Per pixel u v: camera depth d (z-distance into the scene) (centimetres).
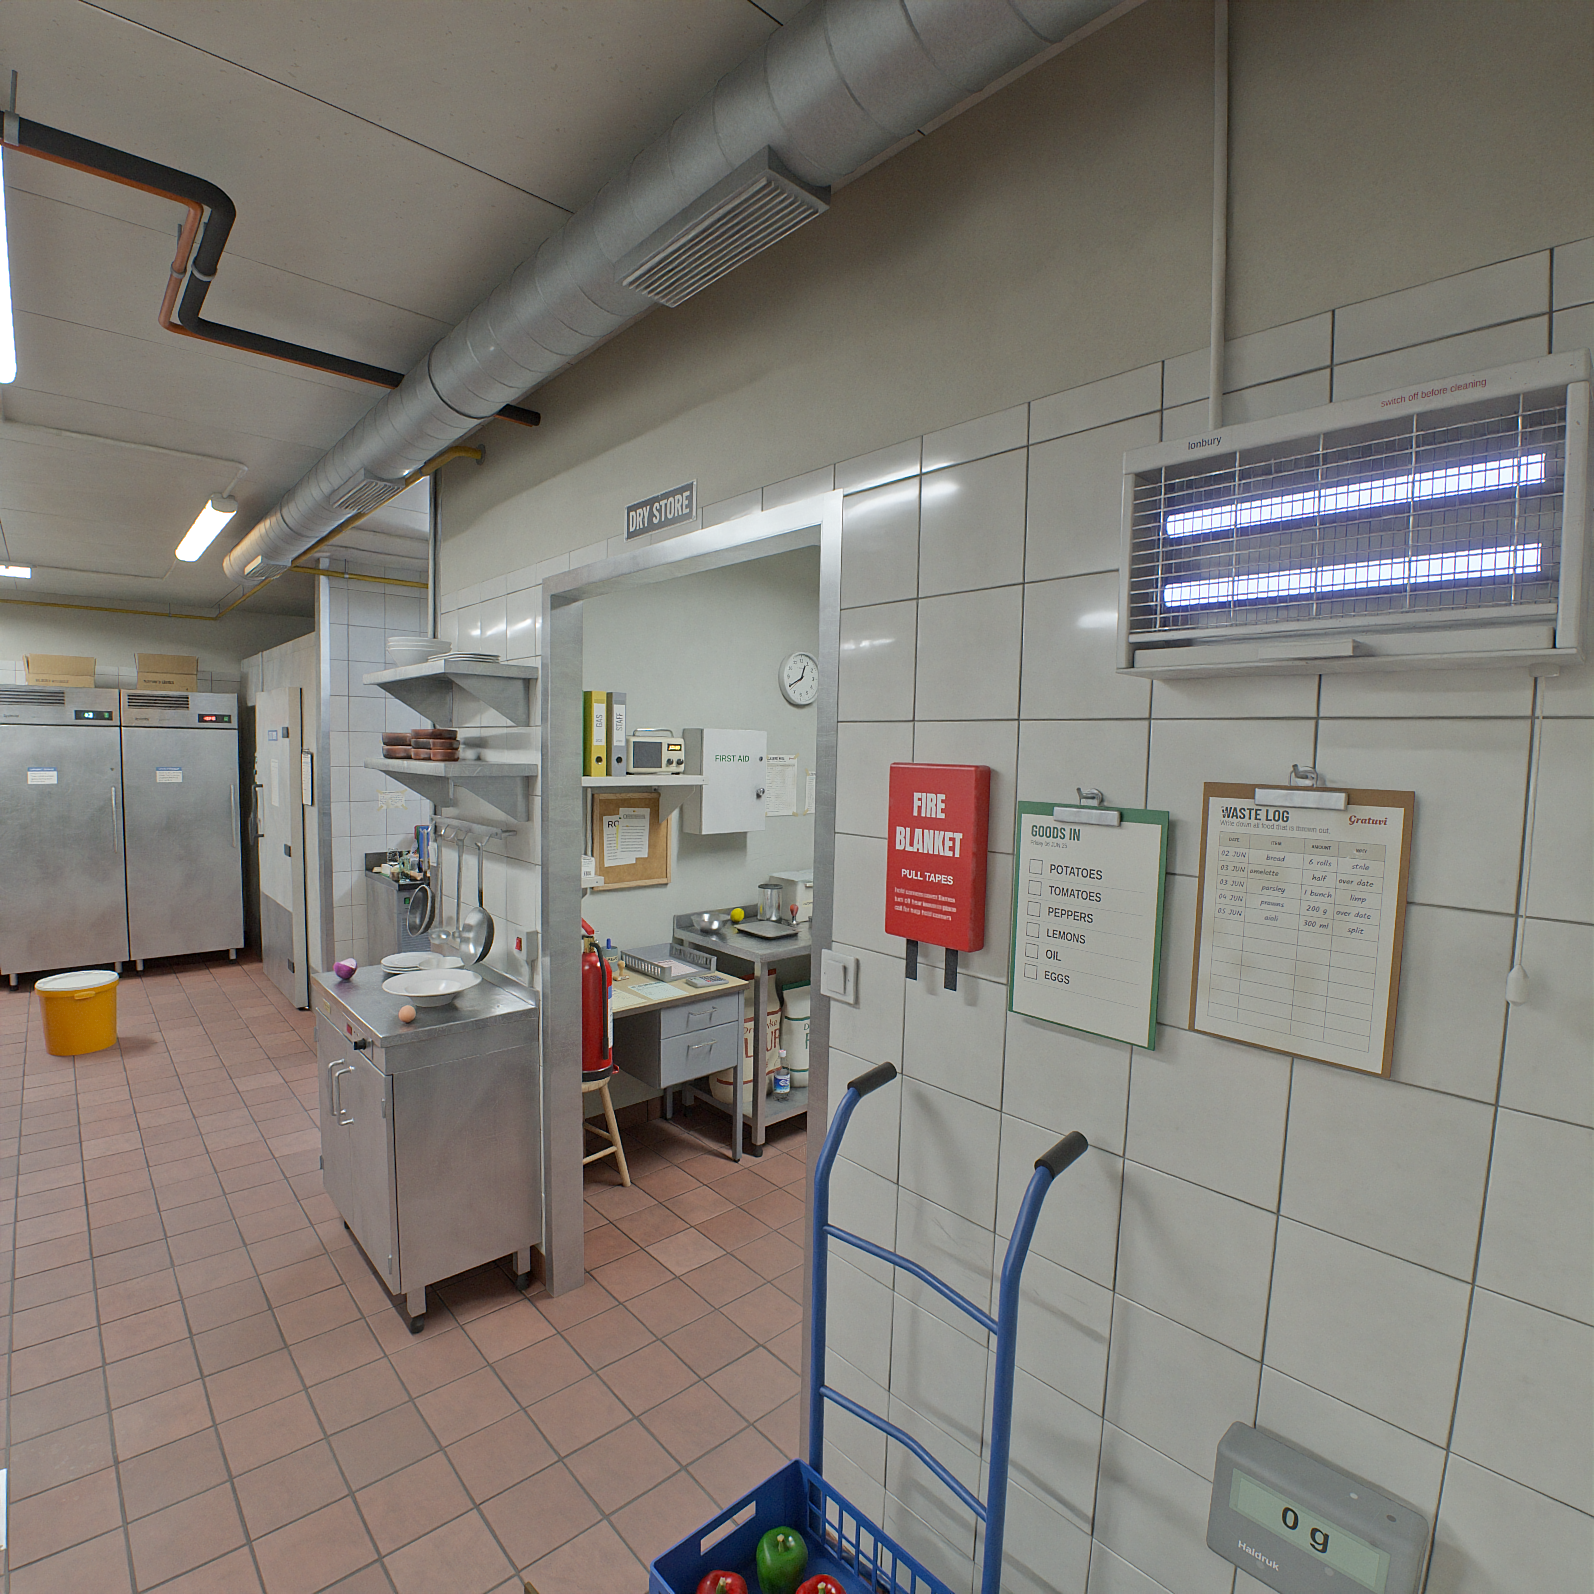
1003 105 122.9
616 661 347.4
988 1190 132.5
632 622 351.2
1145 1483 113.7
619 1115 363.5
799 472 158.9
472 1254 239.5
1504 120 79.6
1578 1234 79.1
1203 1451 107.6
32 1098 368.6
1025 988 124.4
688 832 372.1
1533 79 77.5
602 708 312.4
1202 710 105.8
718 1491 183.7
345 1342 226.3
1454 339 84.3
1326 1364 96.6
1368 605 90.9
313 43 114.7
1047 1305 125.0
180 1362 214.2
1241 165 98.8
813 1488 135.6
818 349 154.0
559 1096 247.5
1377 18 86.9
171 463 300.8
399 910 449.2
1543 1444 80.9
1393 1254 91.4
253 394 240.4
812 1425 134.9
